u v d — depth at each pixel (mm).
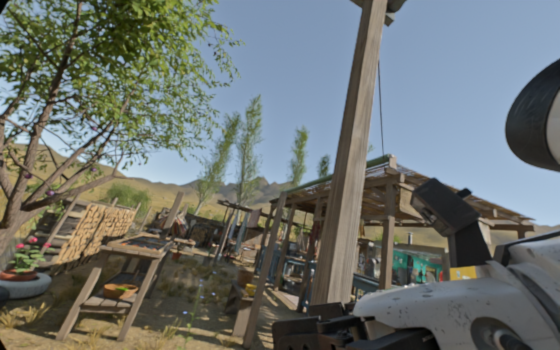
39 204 1874
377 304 139
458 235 161
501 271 138
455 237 161
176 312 2676
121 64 1892
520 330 112
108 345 1820
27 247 2751
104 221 3805
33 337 1721
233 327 2437
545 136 160
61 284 2803
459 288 137
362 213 6679
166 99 3497
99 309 1897
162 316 2496
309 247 4254
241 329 2448
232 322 2766
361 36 926
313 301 600
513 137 183
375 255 7079
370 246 7308
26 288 2256
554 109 153
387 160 2825
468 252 156
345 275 592
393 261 7431
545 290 127
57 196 1926
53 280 2877
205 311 2907
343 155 722
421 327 129
